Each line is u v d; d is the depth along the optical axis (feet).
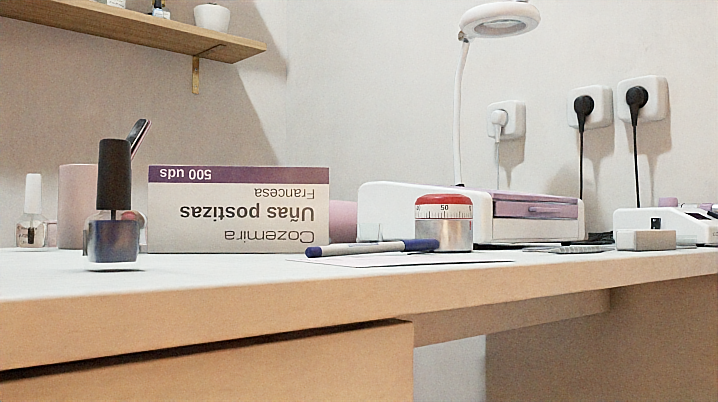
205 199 1.936
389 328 1.280
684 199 3.467
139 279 0.988
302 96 6.240
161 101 5.532
